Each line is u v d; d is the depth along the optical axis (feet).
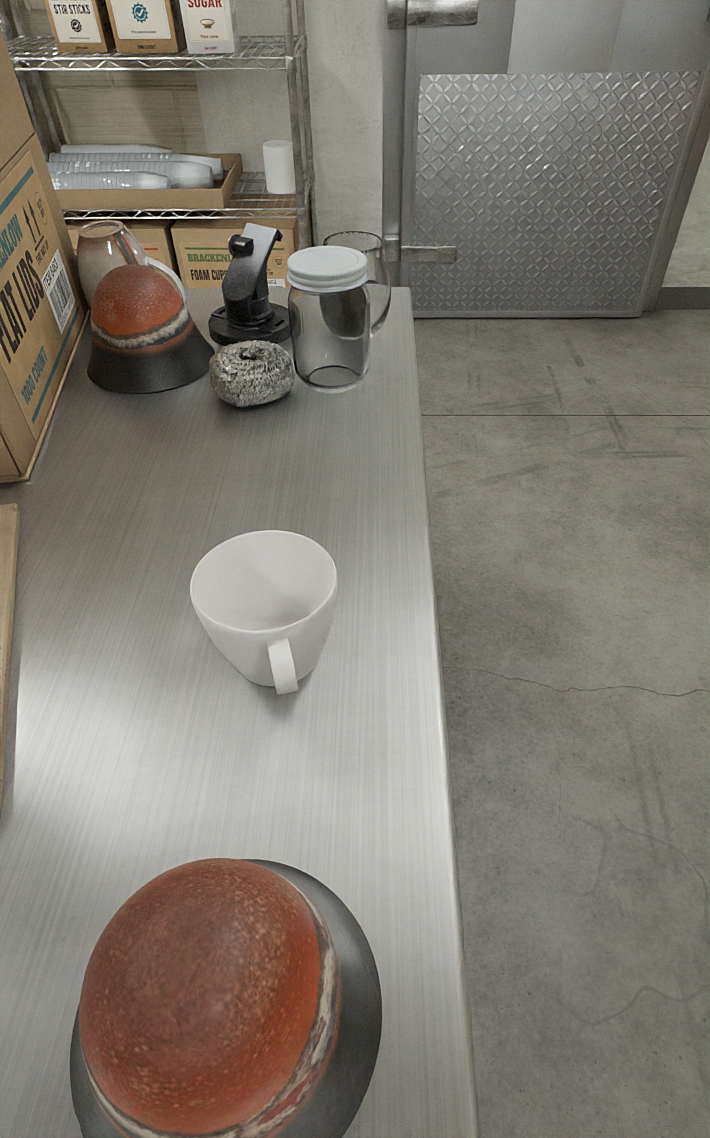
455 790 4.309
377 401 2.253
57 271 2.376
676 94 7.228
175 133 7.841
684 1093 3.207
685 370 8.113
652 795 4.271
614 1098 3.194
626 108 7.321
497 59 7.028
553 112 7.353
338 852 1.185
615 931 3.707
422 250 8.408
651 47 6.948
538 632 5.235
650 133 7.489
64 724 1.375
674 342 8.626
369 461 2.013
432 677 1.453
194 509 1.861
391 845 1.194
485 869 3.952
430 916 1.109
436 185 7.894
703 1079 3.245
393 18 6.882
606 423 7.307
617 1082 3.237
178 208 7.036
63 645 1.522
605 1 6.689
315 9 7.015
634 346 8.557
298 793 1.265
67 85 7.521
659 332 8.828
